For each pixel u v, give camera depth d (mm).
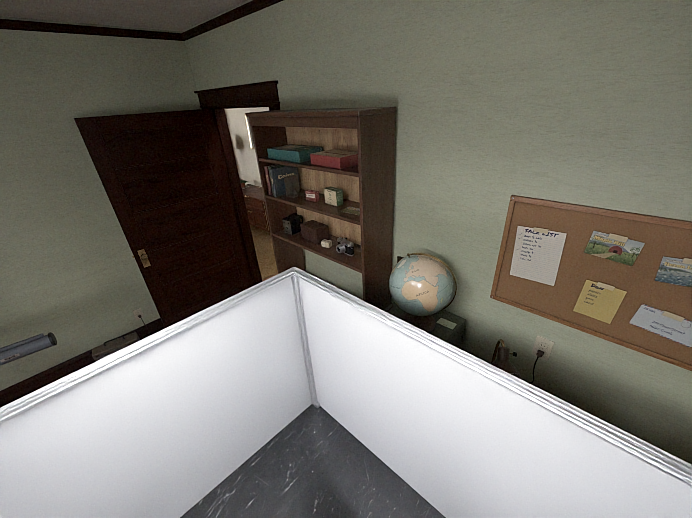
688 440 1139
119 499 911
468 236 1445
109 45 2251
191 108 2750
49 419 723
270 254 4694
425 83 1315
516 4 1012
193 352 942
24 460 712
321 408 1455
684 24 797
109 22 2147
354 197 1828
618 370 1214
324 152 1661
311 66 1718
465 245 1473
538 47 1014
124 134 2338
